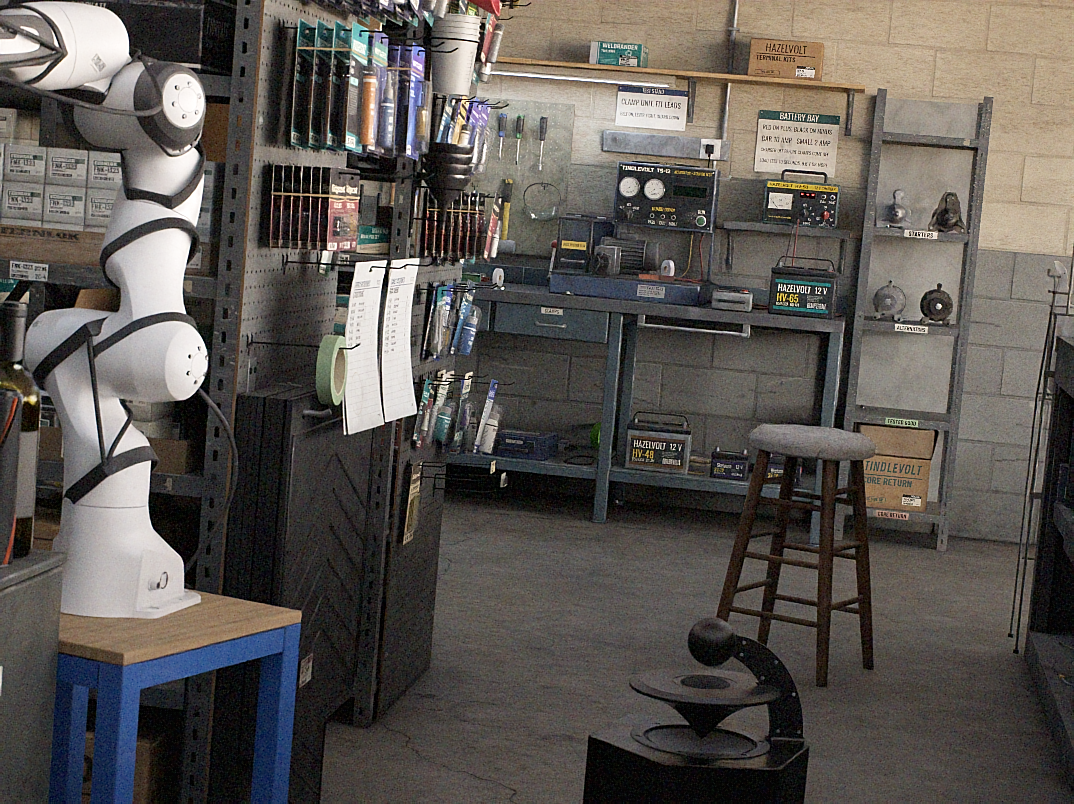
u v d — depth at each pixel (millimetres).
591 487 9487
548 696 5665
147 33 3468
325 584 3797
